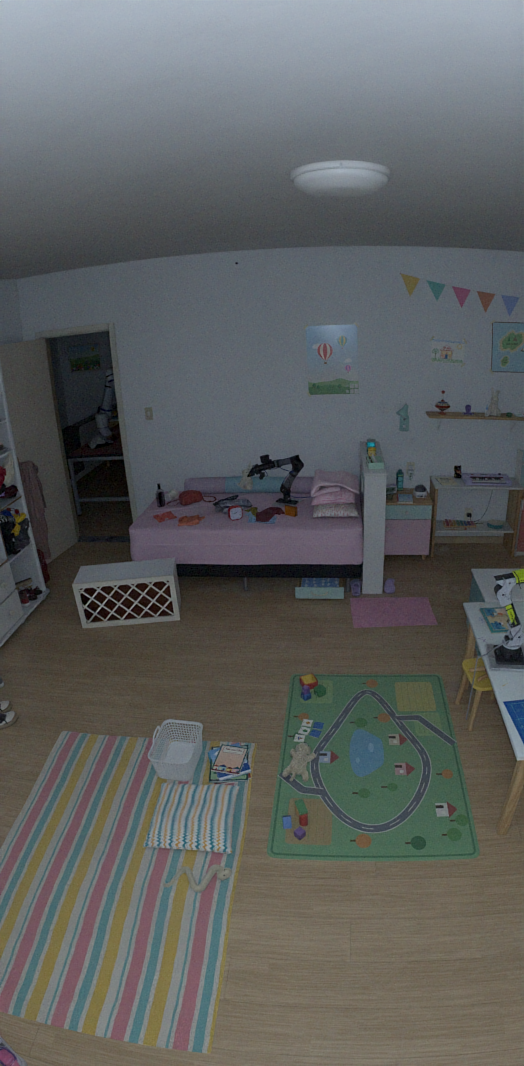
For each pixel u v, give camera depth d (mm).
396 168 1684
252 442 4891
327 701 3148
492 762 2618
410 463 4843
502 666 2441
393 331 4390
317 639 3756
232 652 3643
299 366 4579
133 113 1048
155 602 3974
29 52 659
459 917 1844
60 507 5116
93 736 2881
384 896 1970
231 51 782
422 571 4621
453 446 4754
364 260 4166
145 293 4399
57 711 3075
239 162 1580
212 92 976
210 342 4546
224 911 1924
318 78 926
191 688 3296
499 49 732
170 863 2139
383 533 4086
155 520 4395
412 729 2891
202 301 4403
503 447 4714
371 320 4368
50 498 4951
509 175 1664
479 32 678
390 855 2155
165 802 2359
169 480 5102
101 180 1617
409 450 4805
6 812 2343
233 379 4667
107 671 3455
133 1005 1525
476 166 1589
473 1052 1324
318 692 3163
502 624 2767
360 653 3584
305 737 2878
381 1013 1506
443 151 1444
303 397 4688
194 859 2162
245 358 4584
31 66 713
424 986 1588
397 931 1816
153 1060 1337
